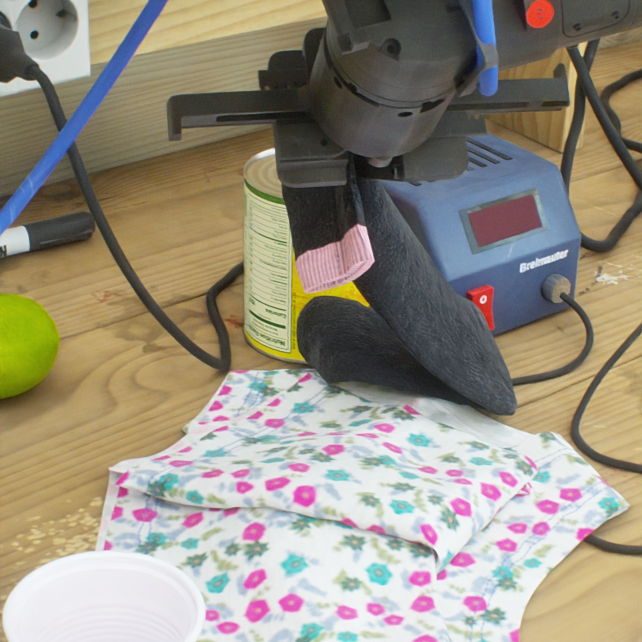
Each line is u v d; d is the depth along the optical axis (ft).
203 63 3.717
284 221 2.739
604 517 2.424
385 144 2.051
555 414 2.734
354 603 2.209
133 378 2.810
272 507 2.350
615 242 3.320
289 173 2.162
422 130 2.037
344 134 2.057
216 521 2.378
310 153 2.125
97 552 1.833
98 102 2.016
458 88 1.911
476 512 2.362
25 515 2.429
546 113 3.802
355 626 2.158
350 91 1.926
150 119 3.689
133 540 2.366
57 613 1.824
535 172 2.966
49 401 2.732
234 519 2.361
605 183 3.647
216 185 3.578
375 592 2.232
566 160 3.183
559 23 1.806
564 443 2.606
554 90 2.169
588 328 2.947
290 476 2.365
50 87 2.529
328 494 2.320
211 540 2.347
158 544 2.358
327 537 2.301
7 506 2.449
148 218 3.412
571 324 3.028
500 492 2.428
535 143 3.856
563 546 2.373
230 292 3.113
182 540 2.366
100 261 3.222
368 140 2.043
